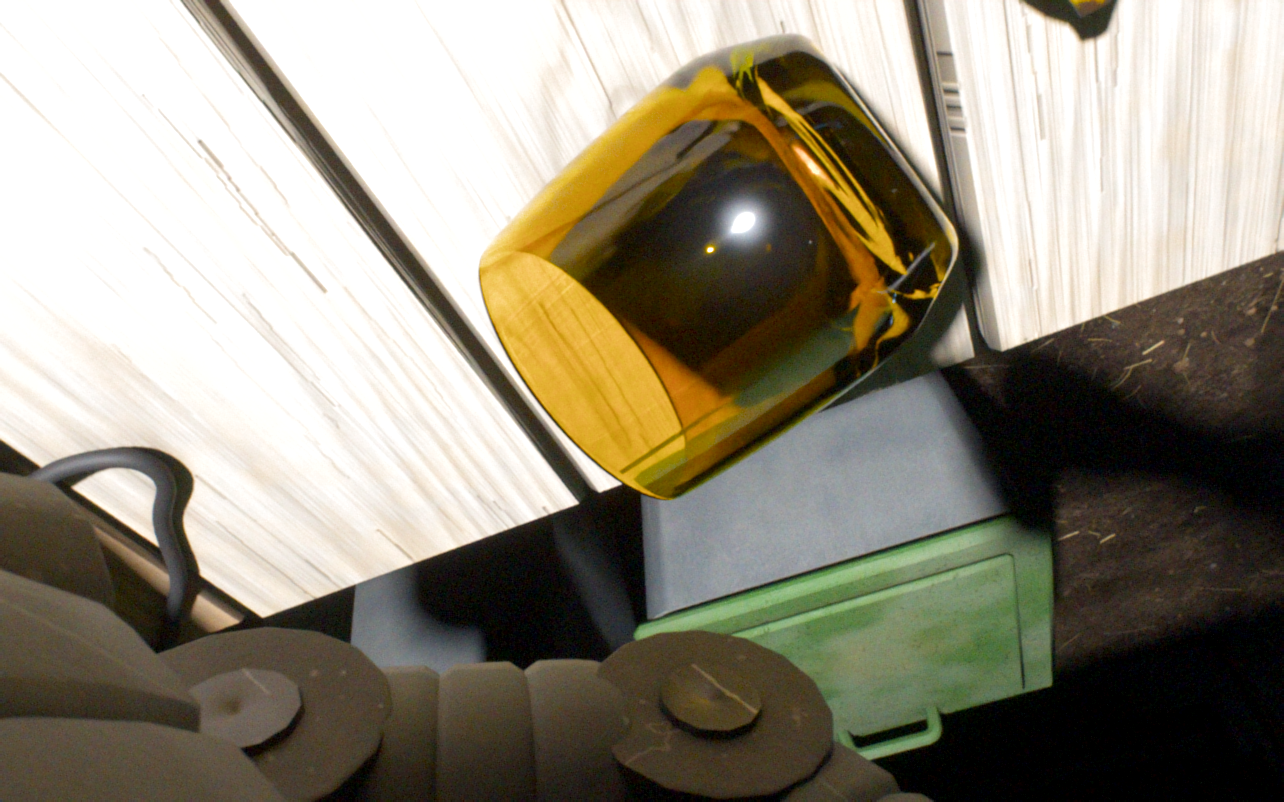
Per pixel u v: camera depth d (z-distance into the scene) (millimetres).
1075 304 300
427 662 947
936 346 306
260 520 326
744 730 52
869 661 916
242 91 216
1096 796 2783
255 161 229
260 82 217
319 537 337
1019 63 236
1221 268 297
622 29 217
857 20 223
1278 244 292
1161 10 231
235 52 212
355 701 51
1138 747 2675
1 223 232
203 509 318
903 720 1026
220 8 210
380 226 251
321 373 281
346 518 331
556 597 964
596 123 233
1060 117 249
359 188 247
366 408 294
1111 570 1936
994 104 244
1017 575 854
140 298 254
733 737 52
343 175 241
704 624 847
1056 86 242
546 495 336
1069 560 1885
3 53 204
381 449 308
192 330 263
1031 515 800
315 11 205
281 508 323
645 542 942
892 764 2537
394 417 298
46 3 197
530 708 53
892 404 938
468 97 224
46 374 268
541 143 235
